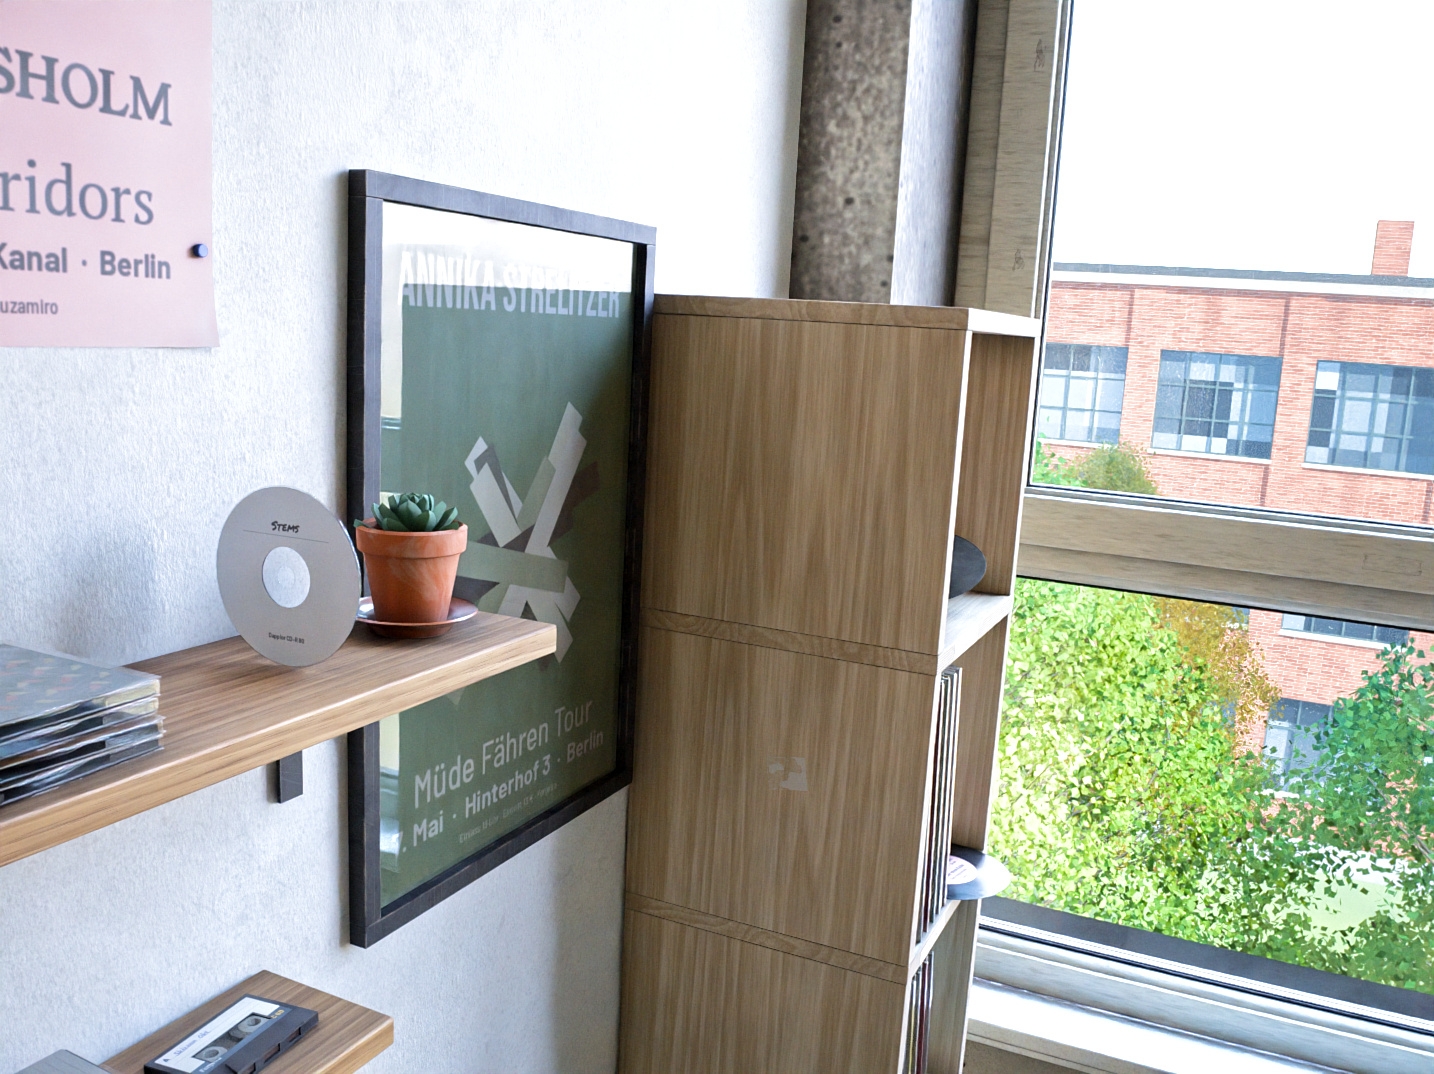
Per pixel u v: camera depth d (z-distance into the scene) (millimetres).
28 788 563
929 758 1290
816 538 1303
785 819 1368
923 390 1231
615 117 1240
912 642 1274
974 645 1614
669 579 1387
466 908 1176
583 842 1374
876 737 1307
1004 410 1554
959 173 1892
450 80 999
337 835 992
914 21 1602
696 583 1373
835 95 1646
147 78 737
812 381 1280
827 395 1275
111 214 728
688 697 1398
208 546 833
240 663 792
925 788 1292
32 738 563
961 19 1800
